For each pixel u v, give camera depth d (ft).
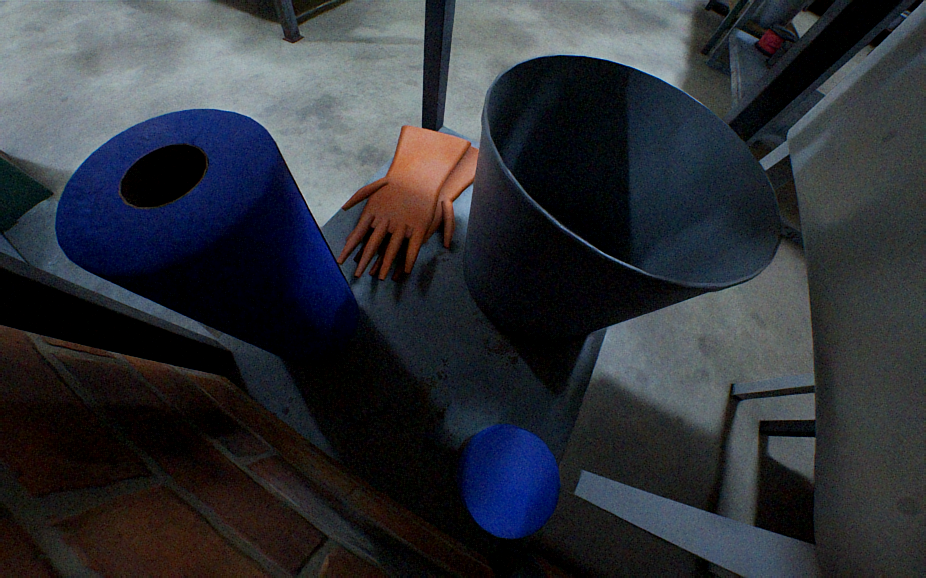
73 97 2.947
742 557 0.481
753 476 1.961
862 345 0.445
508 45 4.264
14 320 0.421
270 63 3.489
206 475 0.589
